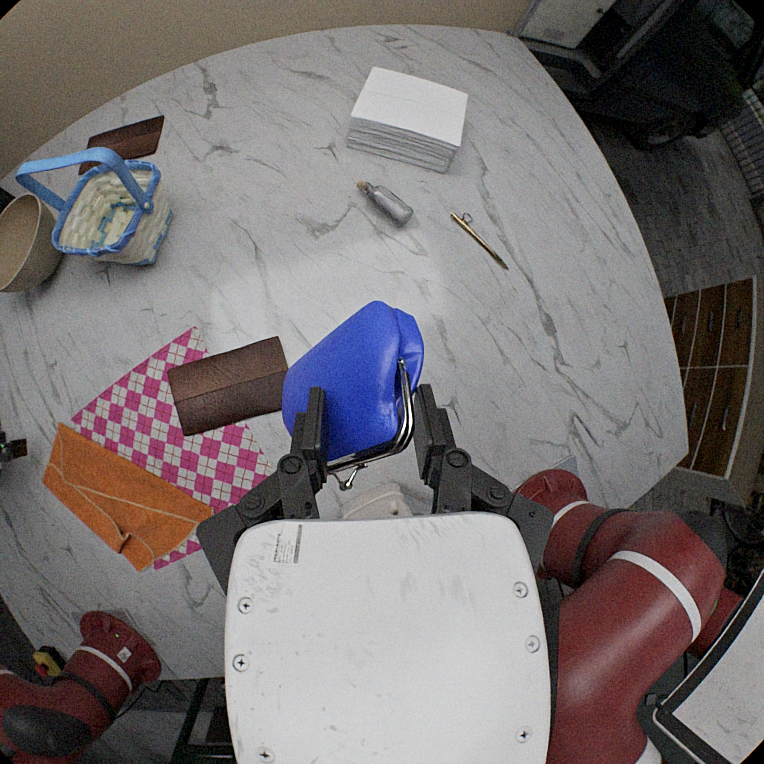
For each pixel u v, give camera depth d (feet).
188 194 1.462
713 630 0.468
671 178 5.707
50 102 0.943
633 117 4.063
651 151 5.606
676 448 1.977
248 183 1.511
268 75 1.499
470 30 1.711
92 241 1.290
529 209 1.746
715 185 6.270
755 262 6.692
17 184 1.203
